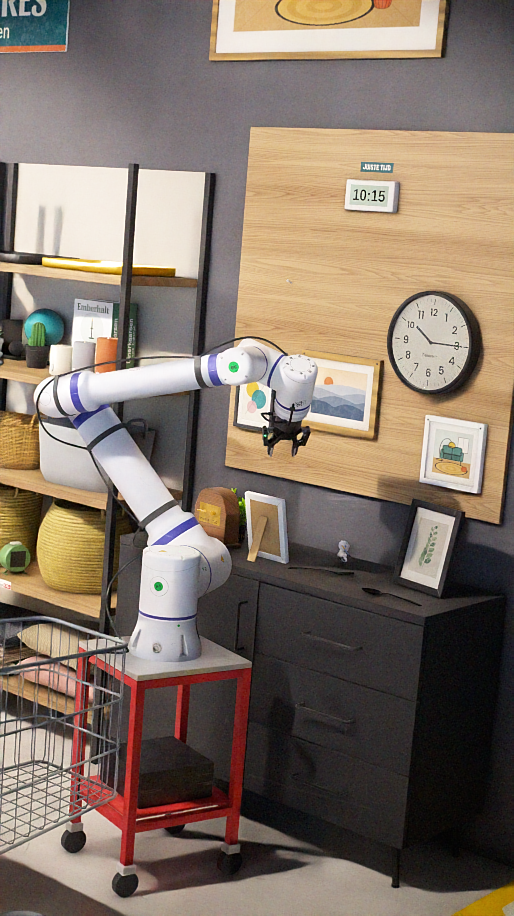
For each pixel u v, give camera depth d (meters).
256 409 4.779
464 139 4.230
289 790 4.279
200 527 4.206
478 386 4.258
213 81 4.844
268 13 4.660
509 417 4.200
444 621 4.013
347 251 4.520
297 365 3.995
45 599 4.973
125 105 5.105
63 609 5.478
